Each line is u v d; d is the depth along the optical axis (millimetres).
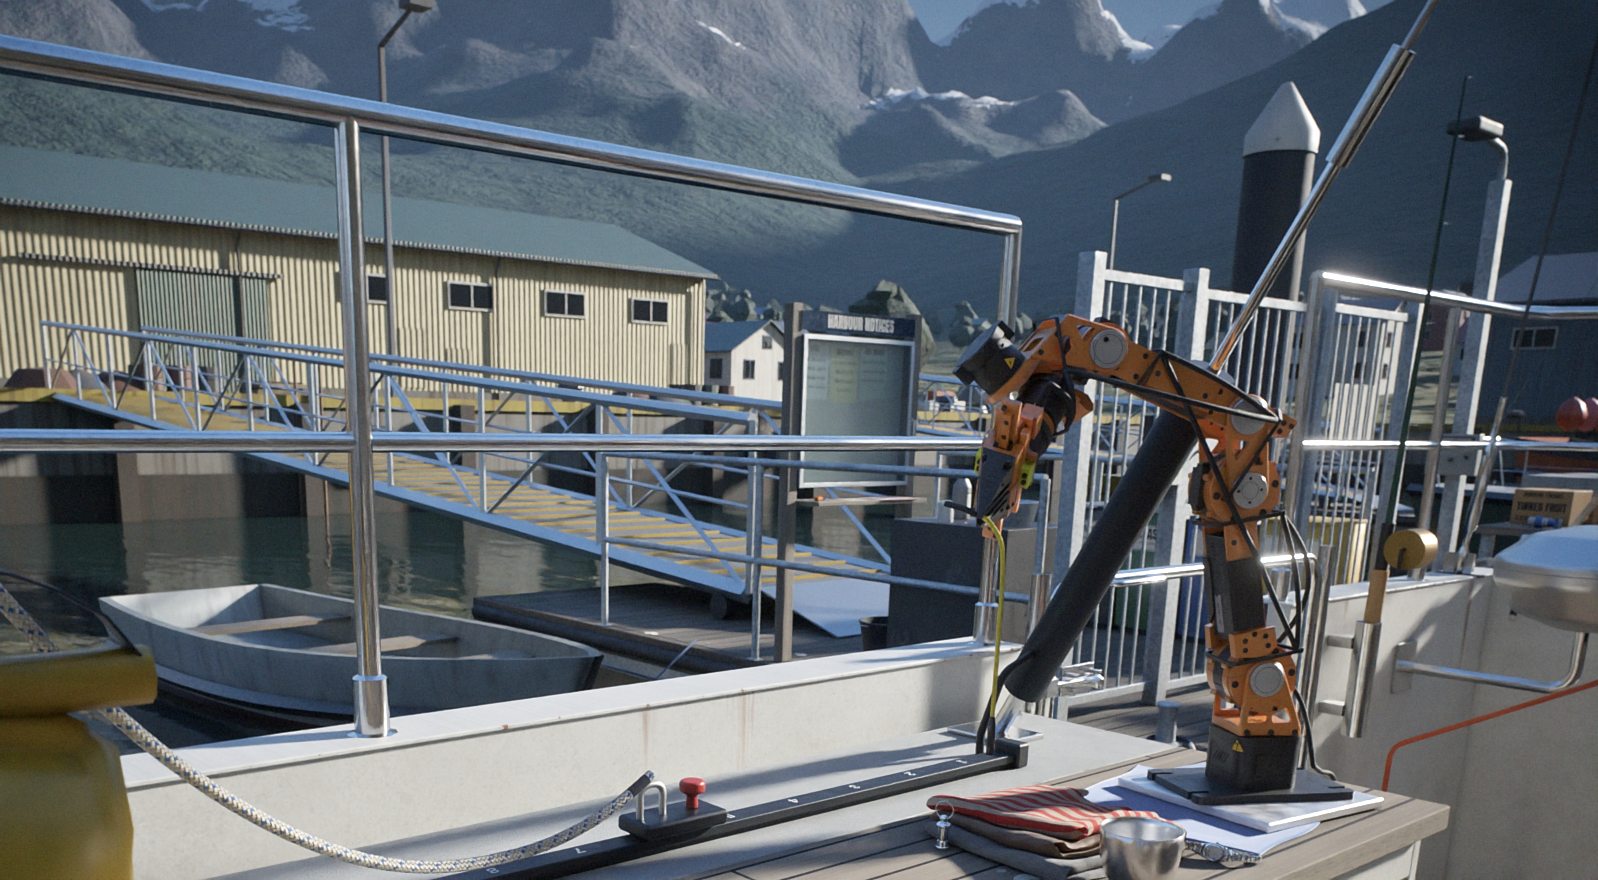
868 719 1942
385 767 1446
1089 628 8579
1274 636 1542
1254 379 8306
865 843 1429
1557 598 2708
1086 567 1727
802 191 1713
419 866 1173
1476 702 3459
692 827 1381
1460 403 7089
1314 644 2705
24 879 642
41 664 692
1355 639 2799
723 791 1617
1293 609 2724
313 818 1402
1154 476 1633
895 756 1802
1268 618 2757
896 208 1827
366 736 1459
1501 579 2823
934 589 6158
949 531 6144
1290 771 1583
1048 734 1946
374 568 1433
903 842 1435
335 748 1409
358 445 1395
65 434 1214
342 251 1350
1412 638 3136
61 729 706
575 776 1616
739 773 1700
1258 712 1585
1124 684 6752
